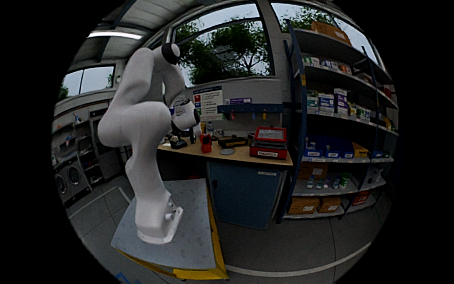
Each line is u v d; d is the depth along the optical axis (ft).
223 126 4.109
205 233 0.836
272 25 2.213
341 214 1.964
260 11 2.168
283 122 3.387
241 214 2.668
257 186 2.218
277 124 3.377
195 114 1.943
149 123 0.678
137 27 2.233
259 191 2.237
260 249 2.114
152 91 5.254
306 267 0.934
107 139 0.548
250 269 1.475
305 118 1.940
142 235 0.615
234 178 2.370
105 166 4.407
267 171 2.040
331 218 2.231
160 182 0.950
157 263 0.379
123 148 6.224
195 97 4.166
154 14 1.960
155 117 0.693
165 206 0.881
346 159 1.680
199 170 5.267
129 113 0.604
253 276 1.220
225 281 1.120
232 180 2.407
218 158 2.187
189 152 2.564
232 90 3.583
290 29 1.290
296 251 1.669
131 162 0.686
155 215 0.731
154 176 0.862
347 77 1.171
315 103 1.892
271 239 2.396
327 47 1.324
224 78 21.172
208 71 18.717
